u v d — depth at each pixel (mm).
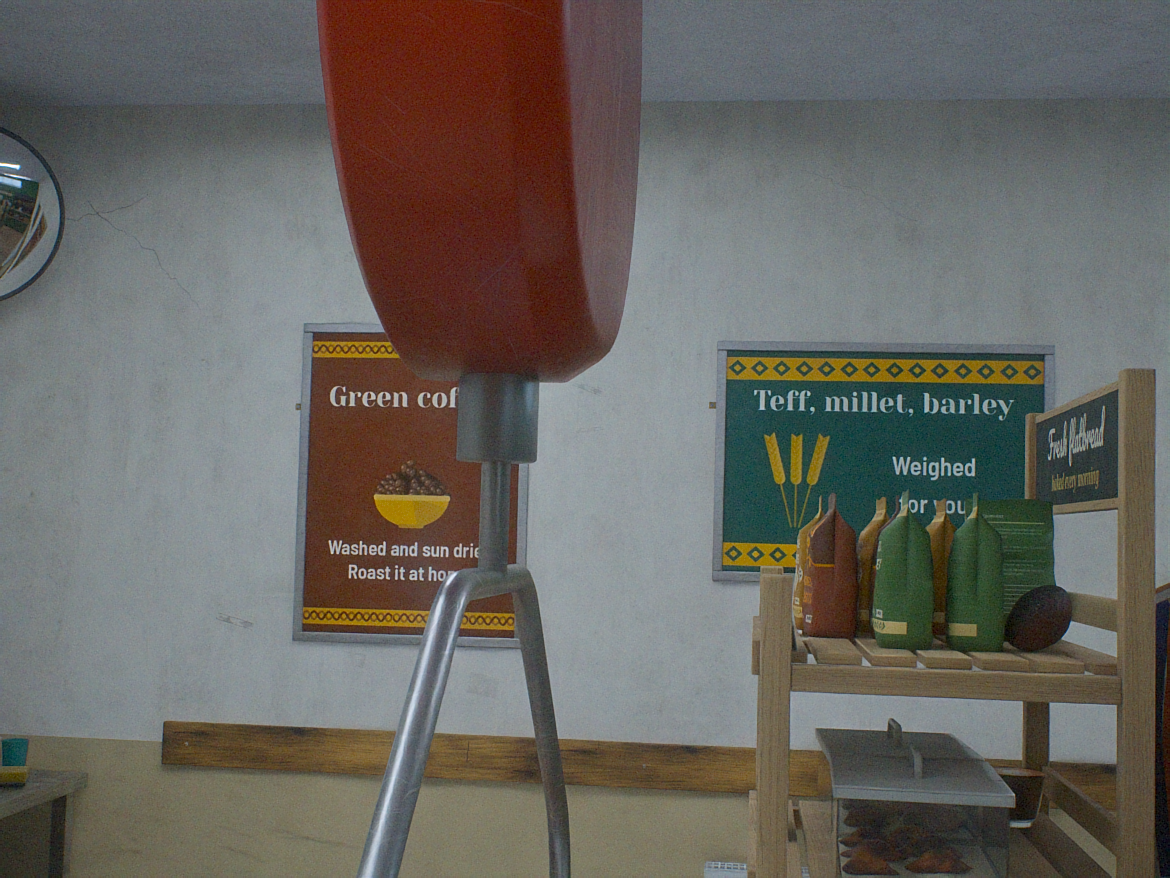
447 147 311
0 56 3176
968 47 2939
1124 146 3230
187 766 3387
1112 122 3236
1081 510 1915
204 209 3477
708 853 3232
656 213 3345
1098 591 3171
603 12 370
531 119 309
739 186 3326
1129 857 1628
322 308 3425
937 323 3252
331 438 3394
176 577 3422
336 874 3328
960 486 3215
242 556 3406
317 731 3336
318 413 3402
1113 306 3209
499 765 3281
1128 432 1660
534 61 304
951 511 3214
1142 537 1650
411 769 291
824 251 3293
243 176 3471
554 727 491
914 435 3235
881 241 3279
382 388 3387
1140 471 1655
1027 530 2027
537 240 327
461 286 338
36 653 3450
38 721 3438
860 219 3288
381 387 3388
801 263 3297
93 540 3453
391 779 289
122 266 3491
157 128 3505
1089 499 1867
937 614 2108
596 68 358
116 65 3214
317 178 3448
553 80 308
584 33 333
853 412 3254
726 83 3216
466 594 336
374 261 334
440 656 316
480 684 3319
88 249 3505
